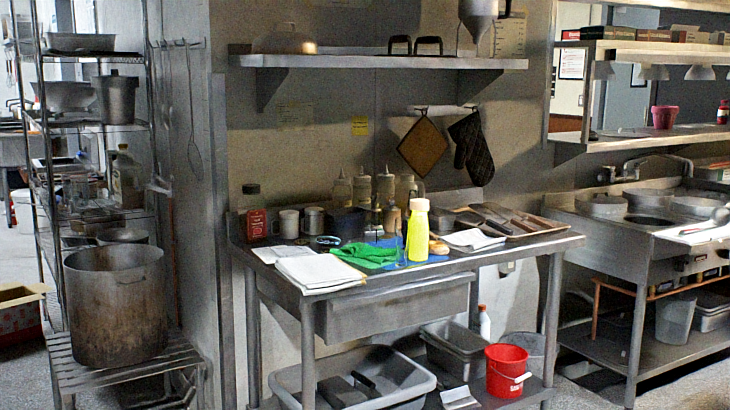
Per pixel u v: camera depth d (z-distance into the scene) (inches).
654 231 103.64
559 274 95.73
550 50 116.18
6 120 275.71
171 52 99.68
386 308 76.79
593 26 112.35
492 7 95.50
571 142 115.58
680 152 144.12
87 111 135.71
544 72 116.68
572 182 126.67
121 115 107.86
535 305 128.02
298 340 99.79
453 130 104.56
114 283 89.76
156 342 95.98
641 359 115.07
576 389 120.98
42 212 226.92
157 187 100.66
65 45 113.69
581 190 125.96
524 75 114.20
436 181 108.23
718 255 114.13
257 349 91.75
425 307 80.09
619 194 132.60
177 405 113.92
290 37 78.77
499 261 85.27
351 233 89.53
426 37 93.67
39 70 98.78
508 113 113.93
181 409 112.62
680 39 122.99
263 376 97.70
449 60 89.76
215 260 91.65
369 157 100.12
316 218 91.57
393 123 101.26
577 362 133.18
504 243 88.71
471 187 110.65
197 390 95.80
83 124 107.39
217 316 93.97
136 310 92.18
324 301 72.60
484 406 94.37
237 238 88.83
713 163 140.85
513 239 88.93
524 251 87.48
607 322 132.95
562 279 130.89
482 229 92.90
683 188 140.28
